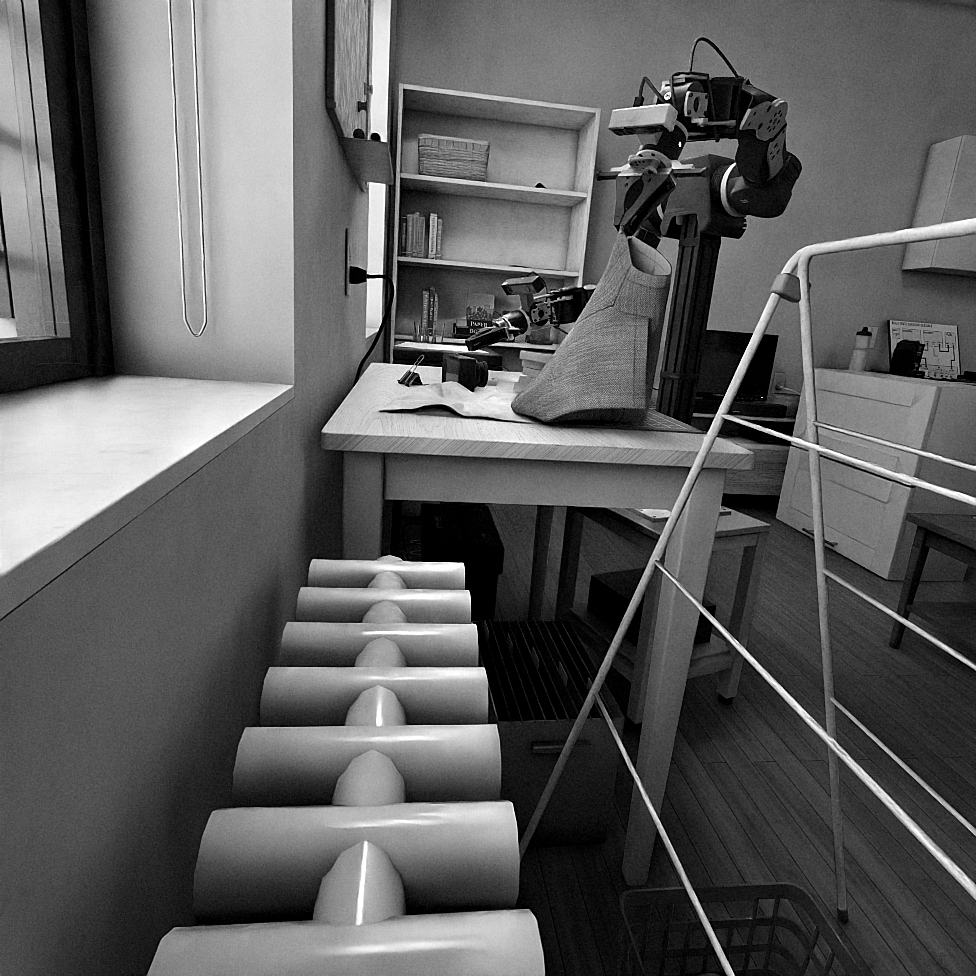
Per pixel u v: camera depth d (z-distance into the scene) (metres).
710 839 1.140
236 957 0.241
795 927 0.833
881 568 2.492
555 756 1.049
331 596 0.545
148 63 0.583
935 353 3.508
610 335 0.868
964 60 3.198
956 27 3.151
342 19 0.904
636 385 0.865
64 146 0.551
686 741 1.407
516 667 1.170
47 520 0.240
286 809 0.314
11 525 0.233
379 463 0.786
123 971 0.296
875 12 3.087
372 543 0.814
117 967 0.290
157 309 0.640
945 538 1.754
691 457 0.808
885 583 2.435
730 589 2.262
